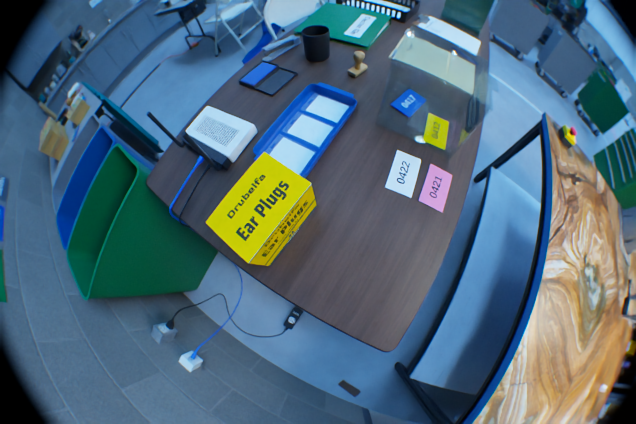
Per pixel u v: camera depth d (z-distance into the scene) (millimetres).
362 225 431
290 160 470
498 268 862
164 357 517
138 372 360
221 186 465
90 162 582
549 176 482
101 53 1216
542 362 307
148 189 528
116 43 1336
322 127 492
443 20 696
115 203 613
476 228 959
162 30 1870
